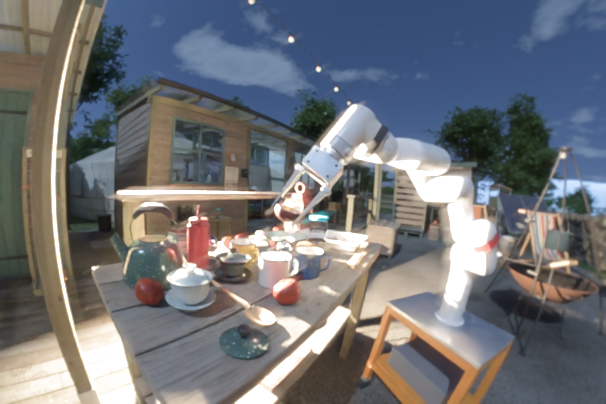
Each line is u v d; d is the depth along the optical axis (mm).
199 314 408
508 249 1957
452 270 570
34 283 1492
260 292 520
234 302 466
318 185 6291
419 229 4443
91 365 874
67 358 555
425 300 742
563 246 670
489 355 345
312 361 733
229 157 3606
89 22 1309
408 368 629
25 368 683
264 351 298
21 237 1618
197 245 506
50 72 454
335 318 1036
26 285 1478
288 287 440
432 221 5972
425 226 6168
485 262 436
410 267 2536
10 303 1151
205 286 405
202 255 513
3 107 1319
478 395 406
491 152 13634
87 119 15766
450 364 552
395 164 507
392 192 30379
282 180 7269
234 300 475
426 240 4170
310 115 27980
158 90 2355
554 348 517
